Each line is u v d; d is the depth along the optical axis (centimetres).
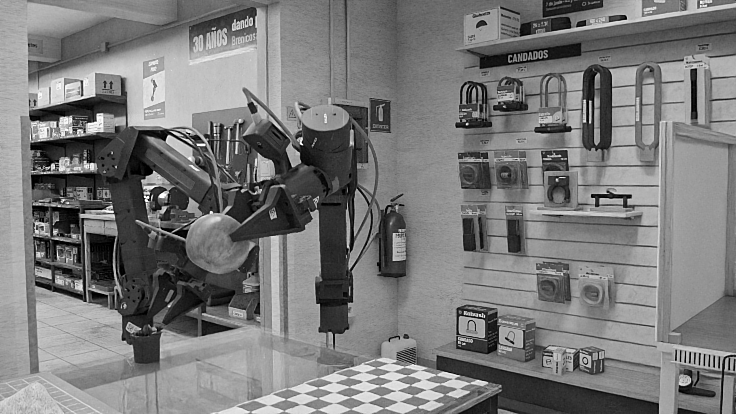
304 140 80.3
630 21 282.1
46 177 805.3
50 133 714.0
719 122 281.3
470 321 350.0
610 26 289.1
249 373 137.3
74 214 725.0
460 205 379.5
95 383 107.7
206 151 543.8
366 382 99.8
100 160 121.2
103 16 658.1
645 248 305.4
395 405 89.6
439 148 387.9
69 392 94.1
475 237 353.9
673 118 293.8
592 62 319.0
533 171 344.2
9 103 233.4
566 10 328.4
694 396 272.6
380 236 389.6
